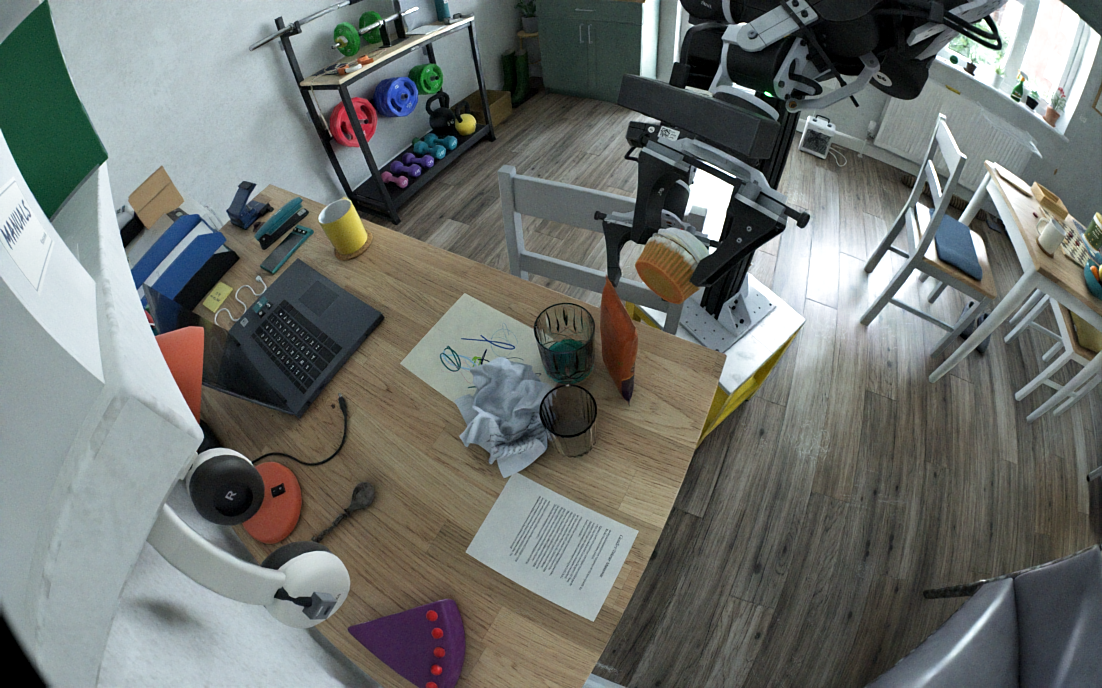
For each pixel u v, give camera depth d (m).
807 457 1.150
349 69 1.325
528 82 2.844
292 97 1.480
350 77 1.355
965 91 1.610
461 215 1.984
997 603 0.409
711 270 0.307
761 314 0.941
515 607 0.377
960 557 0.803
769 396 1.304
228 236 0.855
